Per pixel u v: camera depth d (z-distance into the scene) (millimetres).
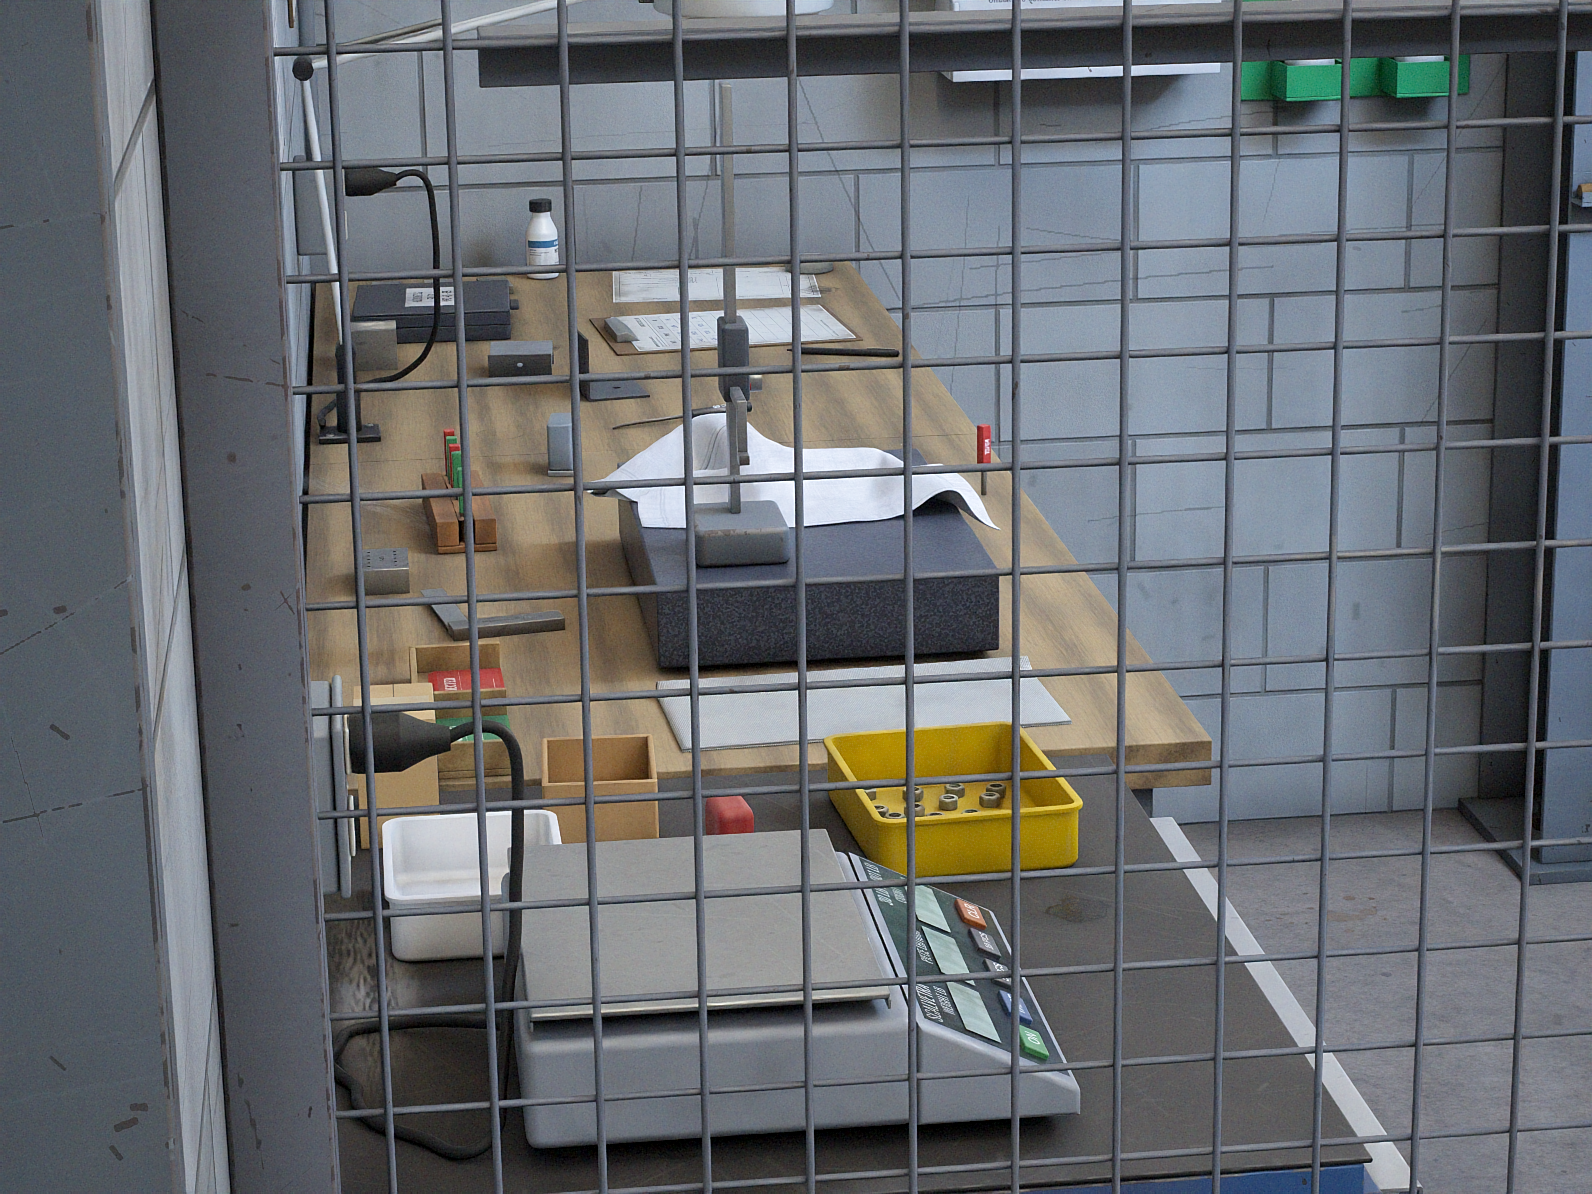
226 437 1527
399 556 3389
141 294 1332
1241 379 5128
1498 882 5060
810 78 4927
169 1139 1200
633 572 3335
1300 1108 2148
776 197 4969
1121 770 1644
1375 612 5255
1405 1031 4551
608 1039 2067
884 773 2716
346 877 2075
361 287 4619
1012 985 1669
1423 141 5061
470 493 1570
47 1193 1200
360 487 3754
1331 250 5090
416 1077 2217
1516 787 5348
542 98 4890
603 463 3837
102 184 1107
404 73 4857
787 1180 1687
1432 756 1662
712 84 4913
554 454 3777
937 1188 2051
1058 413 5108
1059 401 5103
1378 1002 4645
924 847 2524
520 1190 2058
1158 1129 2123
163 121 1486
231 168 1495
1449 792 5352
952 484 3382
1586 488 4918
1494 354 5164
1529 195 5088
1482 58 5037
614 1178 2071
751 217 4972
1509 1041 4513
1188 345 5103
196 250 1503
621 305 4674
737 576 3085
